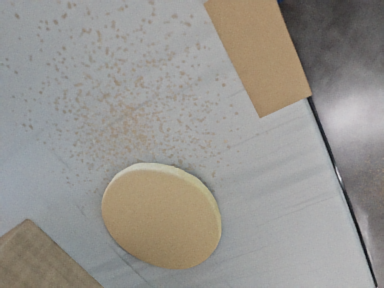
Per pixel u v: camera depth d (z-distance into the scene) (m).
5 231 0.237
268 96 0.158
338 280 0.242
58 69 0.156
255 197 0.201
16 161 0.195
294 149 0.177
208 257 0.238
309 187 0.193
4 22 0.144
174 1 0.134
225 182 0.195
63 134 0.180
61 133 0.180
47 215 0.223
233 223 0.215
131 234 0.214
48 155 0.190
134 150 0.185
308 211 0.204
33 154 0.191
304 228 0.213
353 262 0.229
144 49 0.148
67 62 0.154
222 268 0.244
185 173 0.184
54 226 0.229
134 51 0.149
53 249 0.236
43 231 0.233
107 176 0.198
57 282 0.230
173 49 0.147
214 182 0.196
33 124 0.177
